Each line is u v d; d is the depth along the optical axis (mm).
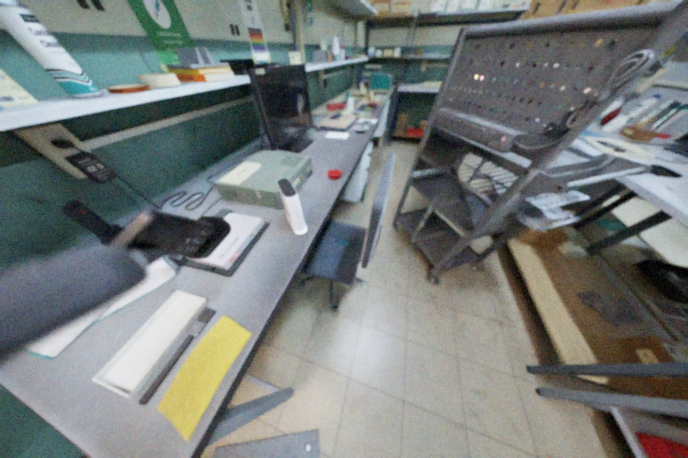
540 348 964
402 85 2455
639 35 369
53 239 446
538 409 802
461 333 1020
